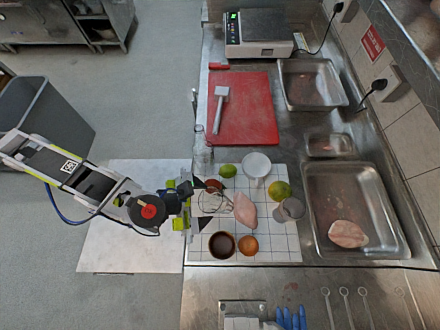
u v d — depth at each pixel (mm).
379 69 675
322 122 803
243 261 570
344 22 821
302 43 1051
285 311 512
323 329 497
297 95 874
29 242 1441
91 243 650
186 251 585
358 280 545
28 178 1681
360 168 660
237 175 697
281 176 693
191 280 550
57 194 1611
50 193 432
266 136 757
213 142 747
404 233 552
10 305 1265
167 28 2715
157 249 639
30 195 1610
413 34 311
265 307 509
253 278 551
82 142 1701
